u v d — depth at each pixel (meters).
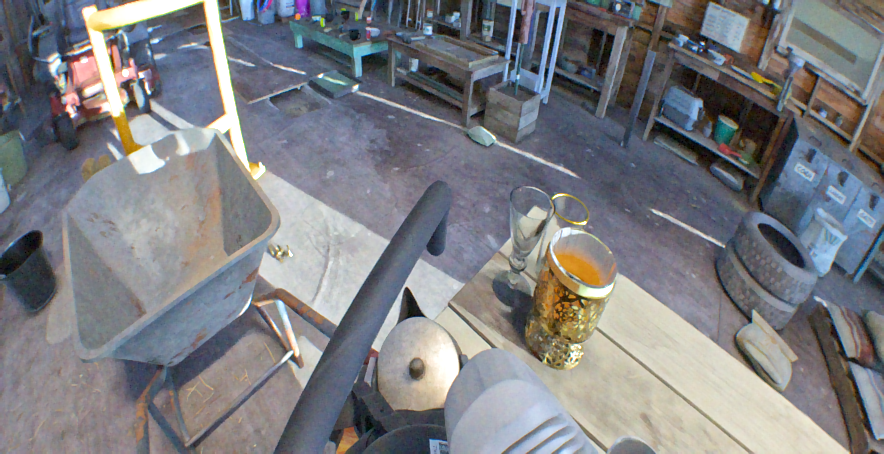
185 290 0.722
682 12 2.978
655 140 3.250
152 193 1.090
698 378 0.462
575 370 0.469
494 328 0.511
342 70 3.821
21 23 3.758
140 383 1.115
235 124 1.944
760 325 1.506
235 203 1.124
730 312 1.653
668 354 0.493
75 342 0.566
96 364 1.117
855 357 1.195
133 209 1.035
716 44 2.833
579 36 3.925
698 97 2.869
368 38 3.591
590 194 2.369
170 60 4.144
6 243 1.459
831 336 1.390
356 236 1.846
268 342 1.342
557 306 0.423
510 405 0.063
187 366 1.208
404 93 3.409
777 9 2.142
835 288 1.874
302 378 1.253
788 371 1.261
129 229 1.017
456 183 2.300
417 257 0.062
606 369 0.471
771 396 0.433
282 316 1.041
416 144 2.645
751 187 2.878
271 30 5.274
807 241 1.983
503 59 3.062
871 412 0.952
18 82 3.423
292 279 1.592
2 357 0.979
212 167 1.212
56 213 1.728
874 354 1.132
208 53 4.316
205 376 1.194
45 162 2.175
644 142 3.207
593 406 0.430
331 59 4.118
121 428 0.979
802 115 2.358
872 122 1.833
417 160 2.472
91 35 1.242
